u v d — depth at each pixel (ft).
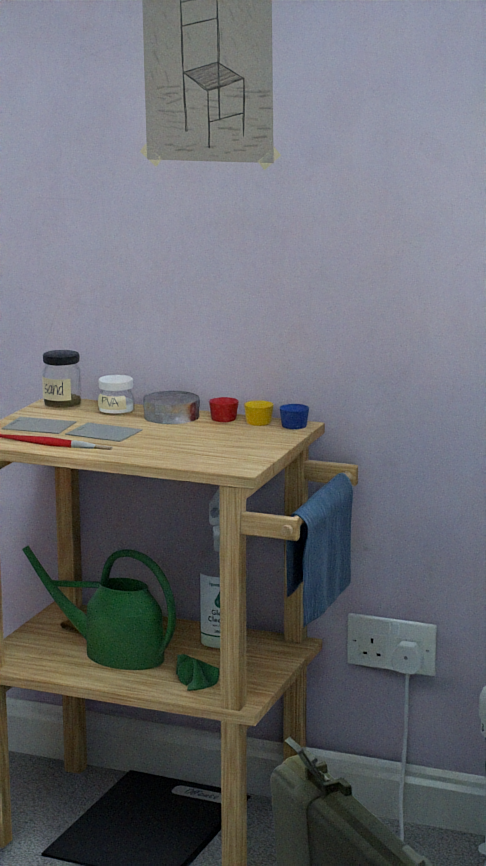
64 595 9.055
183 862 8.886
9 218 9.320
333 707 9.369
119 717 9.862
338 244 8.691
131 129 8.935
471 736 9.118
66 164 9.118
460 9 8.179
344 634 9.234
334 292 8.764
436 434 8.761
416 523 8.923
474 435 8.690
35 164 9.183
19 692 10.086
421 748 9.242
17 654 9.019
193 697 8.500
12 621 9.977
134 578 9.612
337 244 8.693
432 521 8.889
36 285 9.365
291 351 8.930
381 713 9.274
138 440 8.574
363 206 8.594
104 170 9.048
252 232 8.840
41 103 9.080
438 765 9.231
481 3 8.137
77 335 9.353
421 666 9.024
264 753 9.557
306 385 8.948
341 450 8.970
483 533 8.806
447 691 9.102
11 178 9.255
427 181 8.446
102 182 9.070
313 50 8.484
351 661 9.226
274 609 9.347
